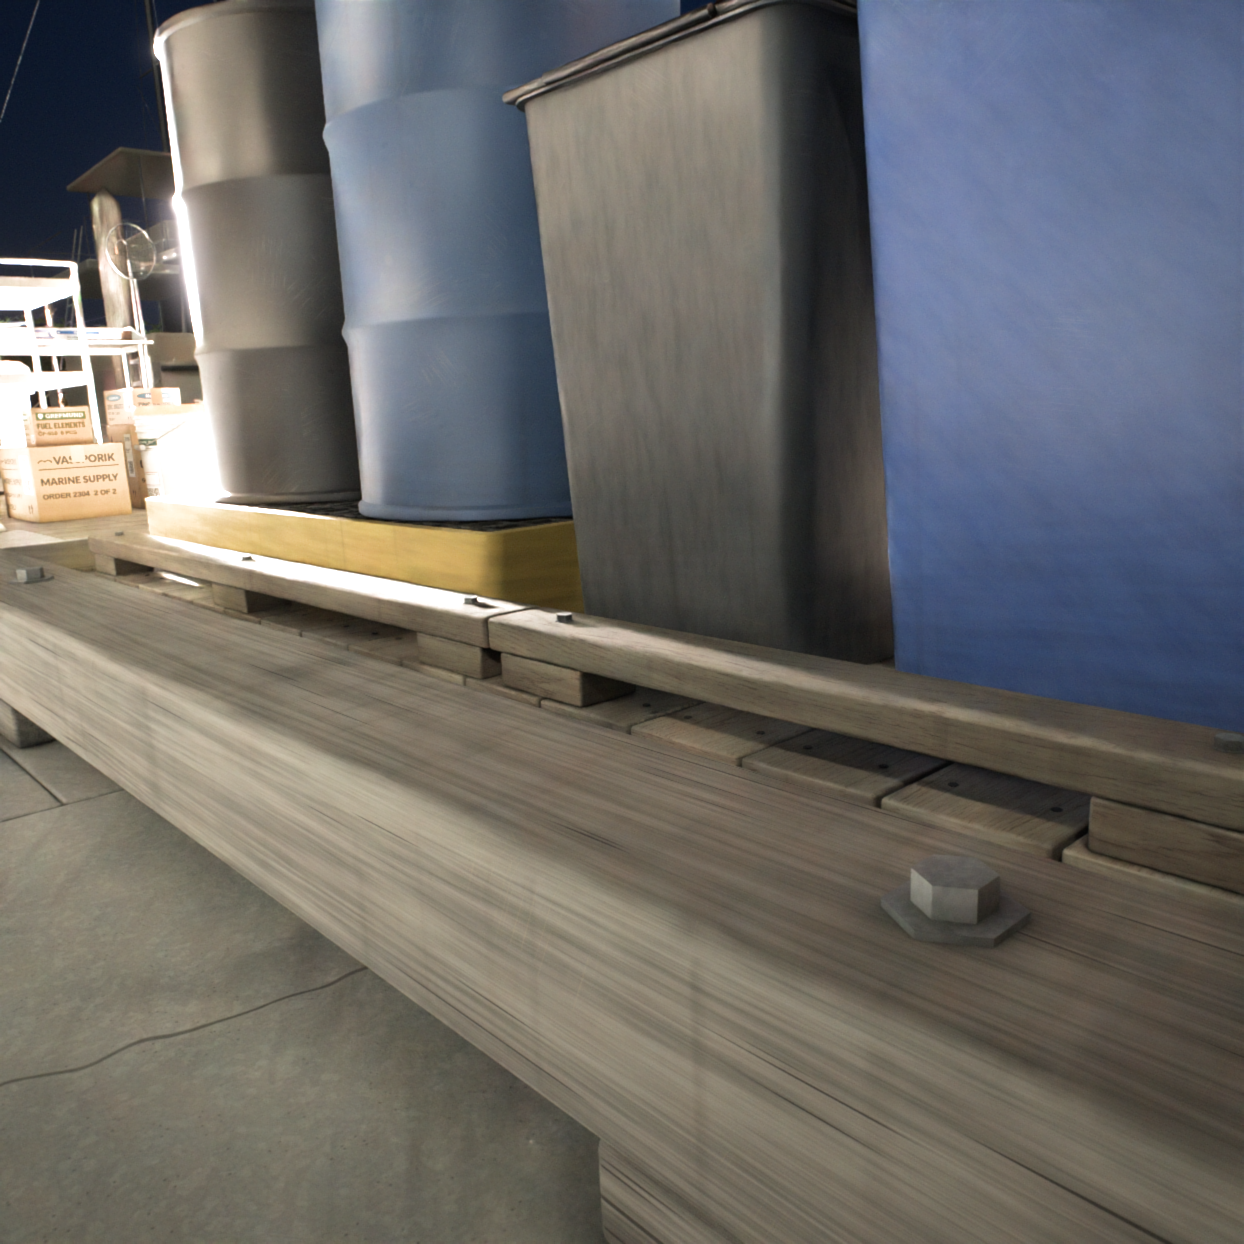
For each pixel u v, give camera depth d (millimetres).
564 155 1190
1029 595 889
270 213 1889
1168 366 770
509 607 1235
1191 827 647
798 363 1036
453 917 424
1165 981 281
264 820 560
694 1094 329
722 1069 317
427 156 1446
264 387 1962
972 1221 257
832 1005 284
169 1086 498
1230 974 283
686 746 968
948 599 948
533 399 1502
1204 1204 214
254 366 1959
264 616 1673
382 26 1432
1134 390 791
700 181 1054
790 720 872
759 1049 303
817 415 1059
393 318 1518
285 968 600
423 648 1302
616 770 462
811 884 346
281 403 1961
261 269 1913
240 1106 481
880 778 854
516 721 540
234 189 1893
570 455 1299
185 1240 404
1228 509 761
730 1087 315
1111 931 308
